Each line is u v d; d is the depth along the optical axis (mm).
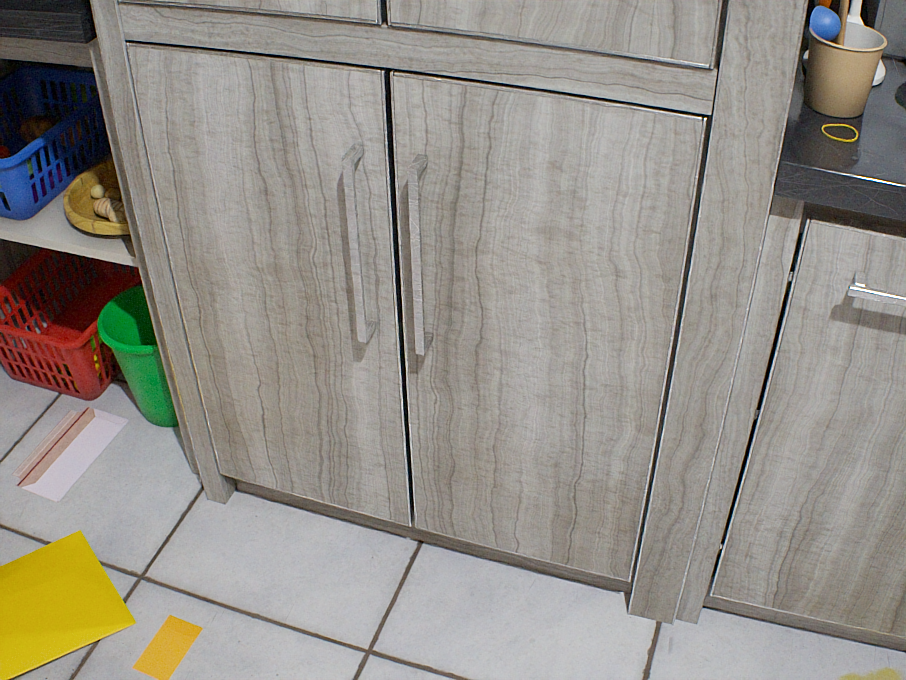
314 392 1391
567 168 1040
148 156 1219
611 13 918
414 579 1530
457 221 1129
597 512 1354
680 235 1045
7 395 1856
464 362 1261
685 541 1335
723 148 967
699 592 1409
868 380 1088
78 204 1602
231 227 1248
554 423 1276
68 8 1164
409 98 1049
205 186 1220
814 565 1298
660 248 1063
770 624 1454
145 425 1795
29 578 1480
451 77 1024
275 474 1543
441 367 1279
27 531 1590
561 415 1263
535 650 1428
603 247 1086
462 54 1001
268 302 1310
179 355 1442
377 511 1514
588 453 1289
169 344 1434
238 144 1162
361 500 1510
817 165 939
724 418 1178
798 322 1073
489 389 1276
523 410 1279
